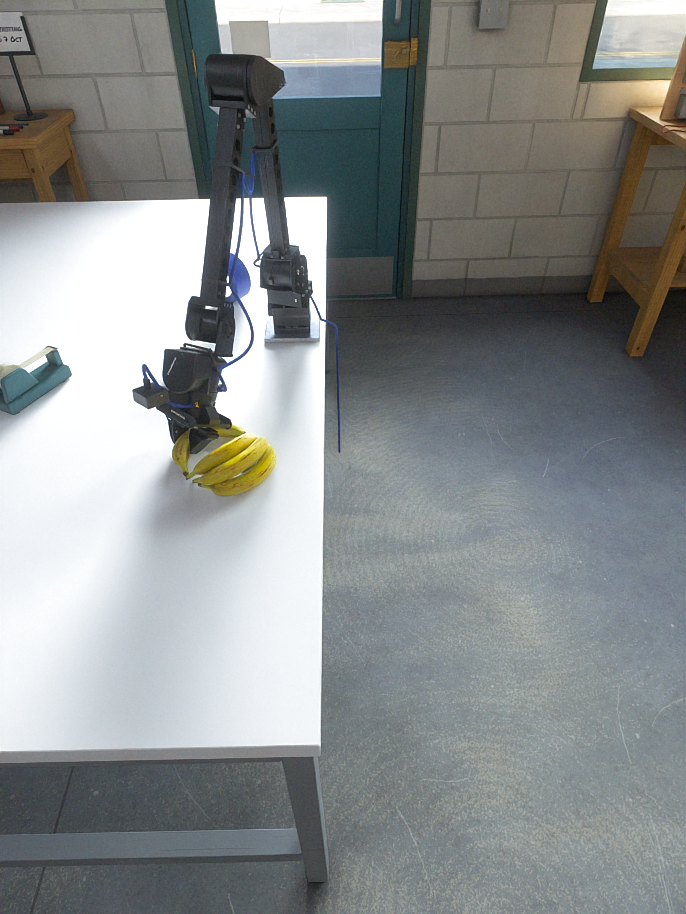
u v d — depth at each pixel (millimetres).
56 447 1098
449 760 1364
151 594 852
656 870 1201
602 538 1848
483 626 1622
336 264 2911
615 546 1823
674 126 2233
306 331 1368
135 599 846
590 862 1212
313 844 1000
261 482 1021
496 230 2823
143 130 2485
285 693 739
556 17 2267
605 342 2706
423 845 1239
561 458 2126
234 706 728
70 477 1037
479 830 1258
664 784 1320
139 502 989
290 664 768
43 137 2154
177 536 933
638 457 2124
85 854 1047
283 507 976
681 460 2109
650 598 1682
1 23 2123
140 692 743
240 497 995
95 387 1240
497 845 1237
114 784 1336
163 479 1030
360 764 1360
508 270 2964
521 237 2851
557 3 2240
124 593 854
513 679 1508
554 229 2830
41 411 1180
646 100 2469
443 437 2222
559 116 2500
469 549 1823
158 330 1412
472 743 1391
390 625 1629
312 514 964
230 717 718
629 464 2097
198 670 764
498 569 1765
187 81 2369
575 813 1279
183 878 1202
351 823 1271
